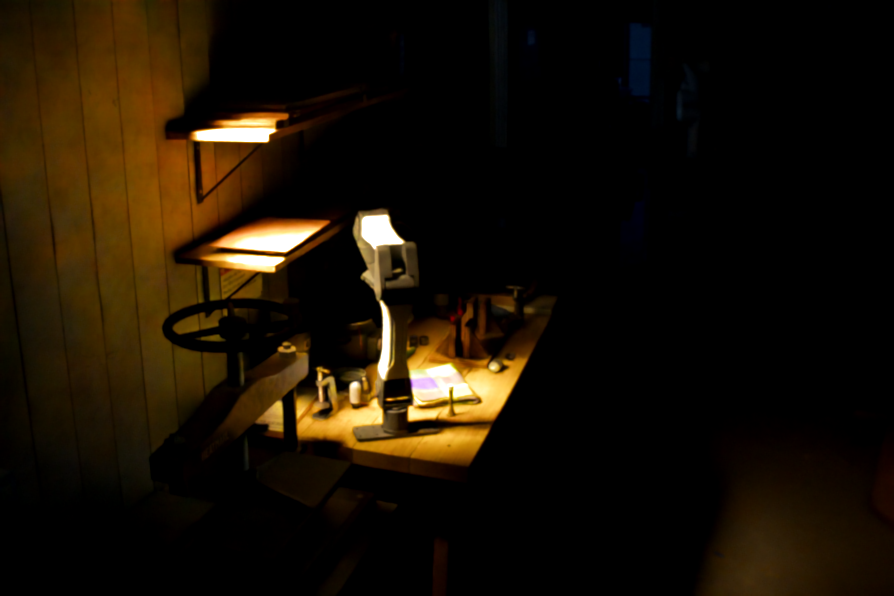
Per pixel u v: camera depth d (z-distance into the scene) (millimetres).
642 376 4629
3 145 1714
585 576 3064
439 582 2229
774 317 5280
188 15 2250
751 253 5643
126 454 2168
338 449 2212
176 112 2242
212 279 2466
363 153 3396
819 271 5921
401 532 2993
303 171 2932
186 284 2351
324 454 2234
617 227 4382
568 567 3126
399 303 2128
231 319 1868
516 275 3347
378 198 2777
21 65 1737
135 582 1418
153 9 2115
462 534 2903
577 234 4142
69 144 1889
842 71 5536
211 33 2356
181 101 2257
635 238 7154
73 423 1976
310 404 2433
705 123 6067
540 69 7481
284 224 2444
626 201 4069
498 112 6716
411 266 2105
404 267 2127
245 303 1996
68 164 1892
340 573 1908
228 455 2157
